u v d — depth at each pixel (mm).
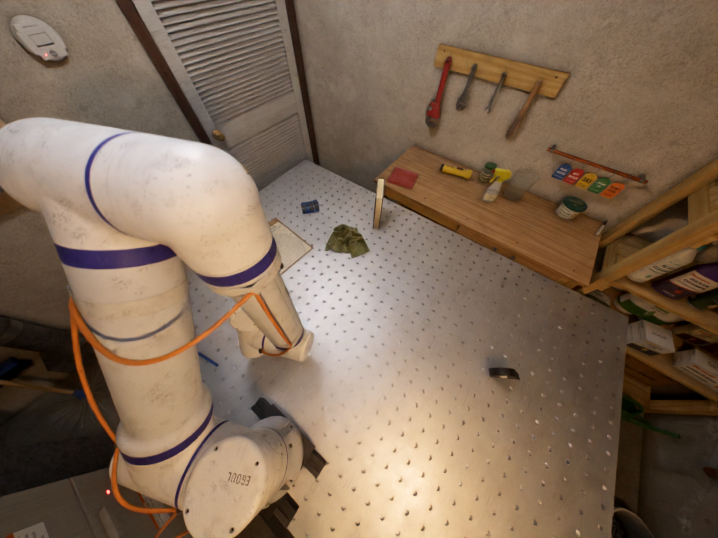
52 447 1094
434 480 681
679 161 936
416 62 1278
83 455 1167
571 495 665
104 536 886
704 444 1176
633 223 1110
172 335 375
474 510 647
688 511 1093
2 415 1412
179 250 269
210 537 398
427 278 1053
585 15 843
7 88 874
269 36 1487
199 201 230
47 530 786
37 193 250
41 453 1042
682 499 1132
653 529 1159
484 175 1362
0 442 1396
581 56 911
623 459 1370
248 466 449
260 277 351
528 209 1284
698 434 1216
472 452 717
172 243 256
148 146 232
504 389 811
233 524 407
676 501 1146
